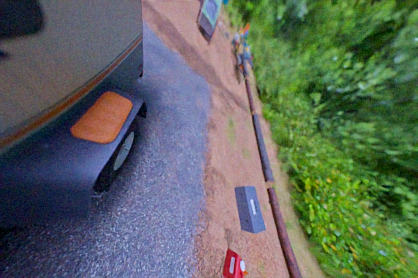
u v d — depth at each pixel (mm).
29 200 607
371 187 3853
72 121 674
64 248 937
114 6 740
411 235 3431
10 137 523
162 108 1864
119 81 985
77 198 656
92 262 969
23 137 552
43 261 897
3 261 859
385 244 2577
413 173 4453
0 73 449
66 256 932
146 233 1172
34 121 557
